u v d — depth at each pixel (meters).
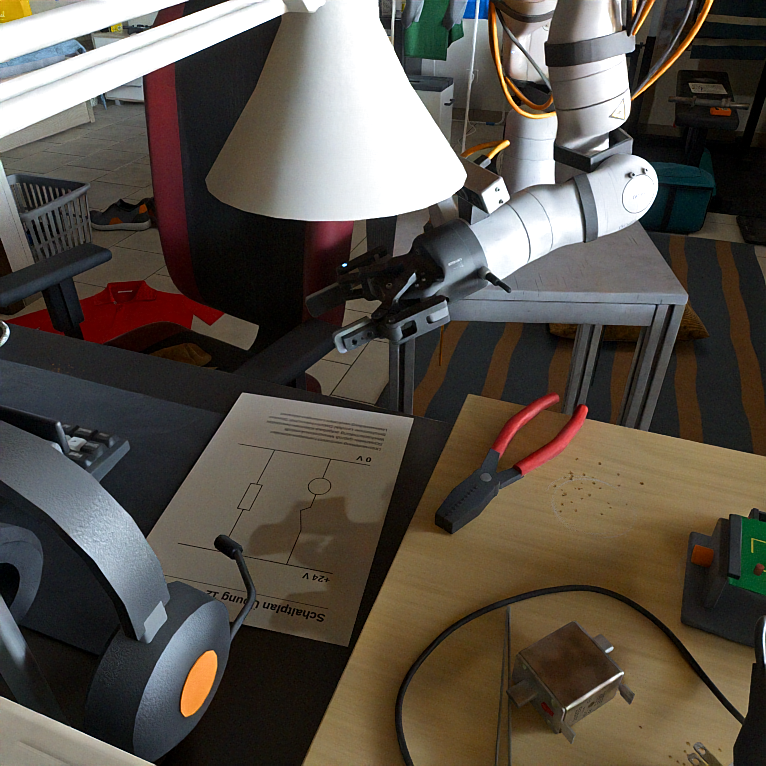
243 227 1.268
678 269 2.724
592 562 0.519
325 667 0.513
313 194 0.311
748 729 0.276
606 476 0.597
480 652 0.457
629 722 0.417
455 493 0.562
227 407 0.783
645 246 1.076
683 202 2.939
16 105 0.169
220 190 0.336
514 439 0.640
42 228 2.832
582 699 0.400
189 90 1.222
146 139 4.362
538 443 0.635
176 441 0.729
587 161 0.657
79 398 0.794
